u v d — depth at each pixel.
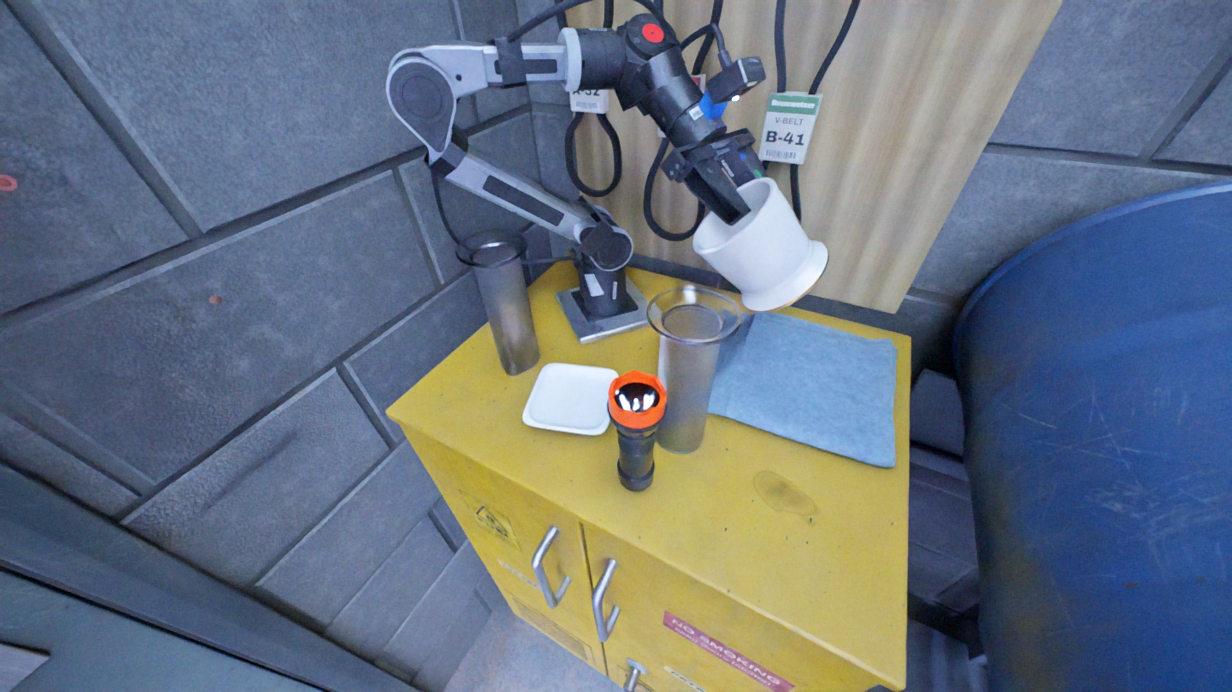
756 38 0.511
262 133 0.412
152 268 0.375
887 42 0.457
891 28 0.449
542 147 0.768
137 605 0.425
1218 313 0.299
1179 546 0.230
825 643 0.350
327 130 0.462
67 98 0.306
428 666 0.982
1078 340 0.360
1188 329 0.305
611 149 0.693
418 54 0.421
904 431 0.500
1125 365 0.319
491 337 0.666
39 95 0.295
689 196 0.676
